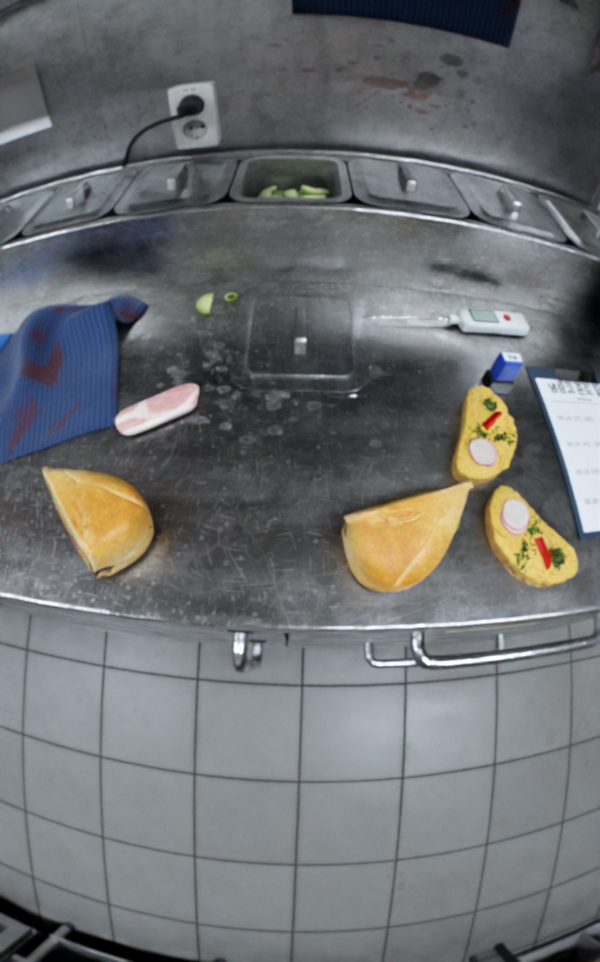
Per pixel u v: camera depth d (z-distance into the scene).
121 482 0.362
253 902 0.790
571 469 0.419
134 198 0.463
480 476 0.400
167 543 0.393
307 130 0.506
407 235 0.460
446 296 0.538
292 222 0.455
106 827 0.885
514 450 0.434
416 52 0.349
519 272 0.484
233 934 0.724
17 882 0.725
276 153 0.524
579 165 0.460
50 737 1.002
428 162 0.516
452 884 0.790
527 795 0.908
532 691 1.059
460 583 0.375
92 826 0.881
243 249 0.496
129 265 0.510
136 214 0.439
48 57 0.309
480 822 0.886
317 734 1.041
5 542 0.391
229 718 1.061
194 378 0.474
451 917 0.723
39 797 0.904
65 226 0.452
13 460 0.433
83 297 0.549
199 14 0.297
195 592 0.374
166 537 0.396
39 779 0.934
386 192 0.456
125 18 0.281
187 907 0.769
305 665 1.127
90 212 0.456
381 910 0.765
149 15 0.285
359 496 0.412
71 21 0.258
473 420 0.426
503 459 0.404
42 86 0.358
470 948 0.639
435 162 0.538
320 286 0.540
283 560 0.387
